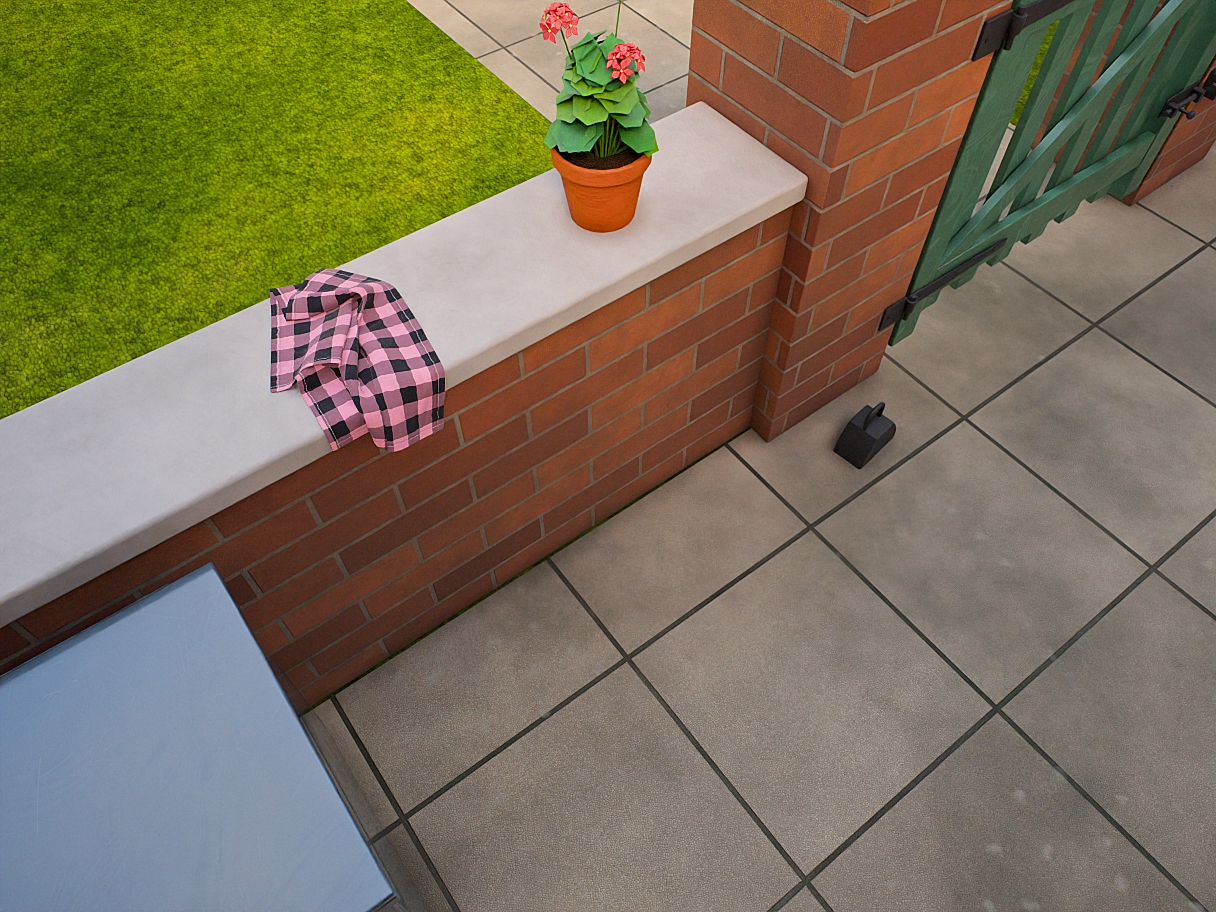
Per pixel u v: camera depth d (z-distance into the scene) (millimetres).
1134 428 1880
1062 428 1880
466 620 1627
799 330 1598
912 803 1439
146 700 949
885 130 1329
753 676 1564
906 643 1599
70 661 975
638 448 1640
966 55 1329
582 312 1227
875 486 1796
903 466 1825
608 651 1591
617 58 1094
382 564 1375
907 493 1786
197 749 919
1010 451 1846
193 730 930
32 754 916
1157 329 2046
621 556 1704
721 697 1542
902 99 1301
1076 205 2126
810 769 1470
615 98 1114
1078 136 1861
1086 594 1655
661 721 1517
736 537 1728
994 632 1611
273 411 1089
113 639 990
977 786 1454
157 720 936
